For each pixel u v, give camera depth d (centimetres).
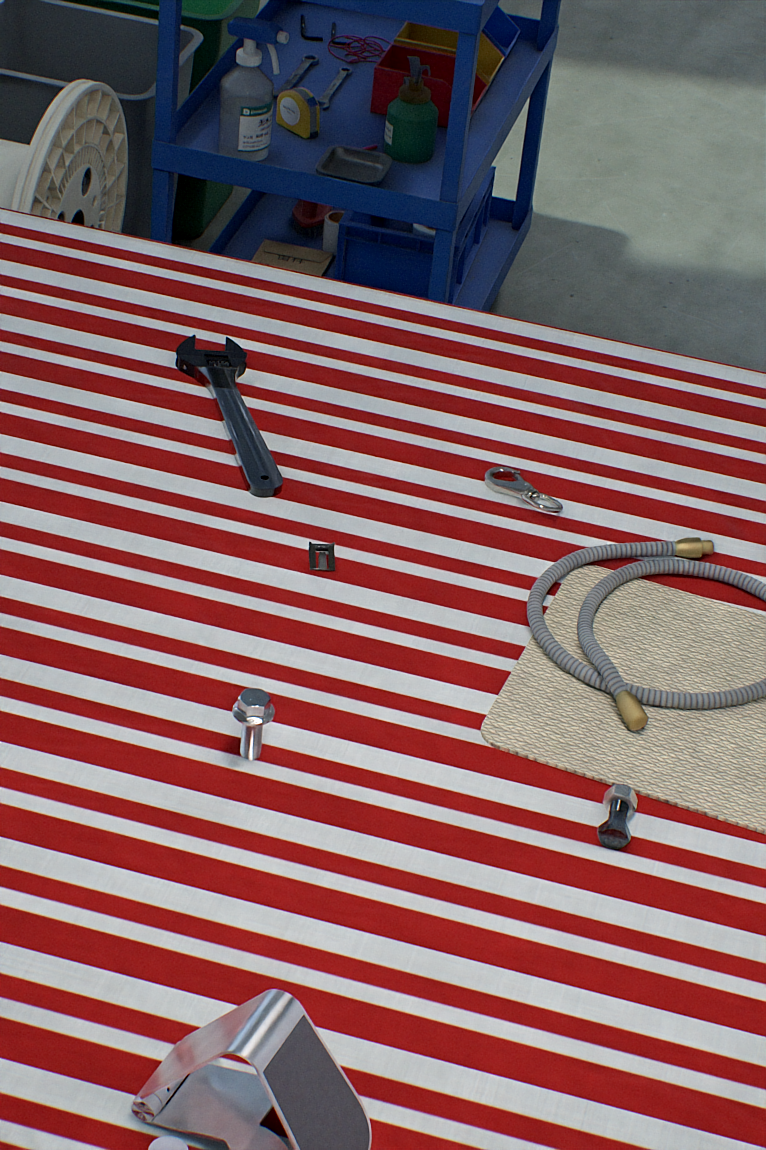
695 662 197.6
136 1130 153.7
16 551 202.3
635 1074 161.2
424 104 356.5
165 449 216.6
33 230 246.8
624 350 237.8
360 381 228.8
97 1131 153.3
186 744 184.3
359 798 181.1
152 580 200.7
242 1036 147.8
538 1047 162.4
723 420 228.9
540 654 196.6
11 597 197.1
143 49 400.9
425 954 168.5
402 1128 155.7
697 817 182.7
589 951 170.2
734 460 223.4
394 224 407.8
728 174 470.7
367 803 180.7
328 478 215.1
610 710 191.6
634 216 453.0
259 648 194.6
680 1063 162.4
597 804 182.9
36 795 178.2
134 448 216.3
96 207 329.3
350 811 179.8
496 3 334.3
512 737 187.8
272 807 179.4
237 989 164.3
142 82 404.0
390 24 400.2
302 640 195.9
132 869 172.8
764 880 177.7
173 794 179.6
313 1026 151.5
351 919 170.7
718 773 186.5
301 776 182.5
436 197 351.8
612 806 180.5
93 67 405.0
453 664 195.2
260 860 174.7
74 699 187.4
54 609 196.3
